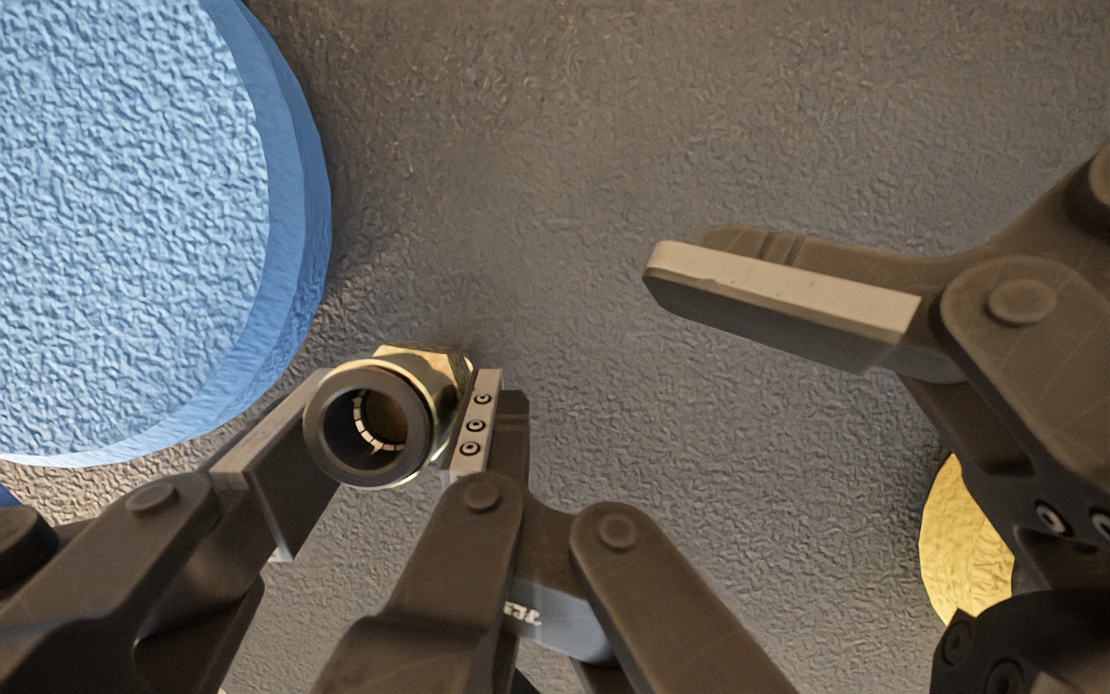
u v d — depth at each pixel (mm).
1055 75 106
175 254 90
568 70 108
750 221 112
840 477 123
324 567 130
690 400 120
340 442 74
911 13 104
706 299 65
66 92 85
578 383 120
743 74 107
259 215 88
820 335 57
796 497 124
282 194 89
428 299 117
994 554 101
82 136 86
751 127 109
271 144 87
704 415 121
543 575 50
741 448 122
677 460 123
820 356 67
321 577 131
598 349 118
